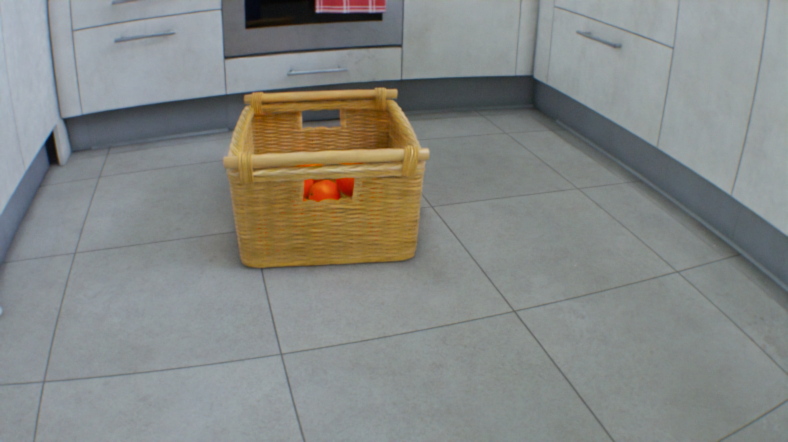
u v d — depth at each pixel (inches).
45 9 57.66
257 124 58.60
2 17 42.85
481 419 33.87
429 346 39.93
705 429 31.75
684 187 58.91
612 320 42.38
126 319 40.91
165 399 34.11
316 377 36.91
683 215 58.17
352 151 43.96
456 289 45.98
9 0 44.38
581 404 34.71
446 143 73.60
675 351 38.83
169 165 66.35
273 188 44.11
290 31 70.26
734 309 43.05
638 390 35.52
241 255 47.70
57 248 49.23
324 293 45.12
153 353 37.86
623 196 61.76
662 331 40.97
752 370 36.22
